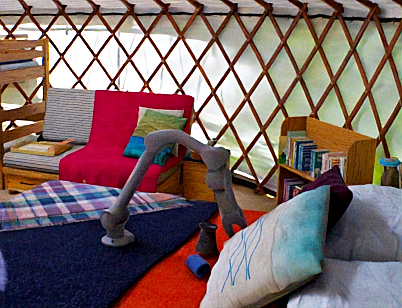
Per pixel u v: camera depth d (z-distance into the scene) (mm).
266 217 1684
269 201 4487
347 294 1267
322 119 3956
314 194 1627
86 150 4479
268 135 4543
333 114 3819
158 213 2332
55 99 4841
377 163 3352
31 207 2313
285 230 1477
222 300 1423
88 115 4714
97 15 5520
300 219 1501
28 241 1975
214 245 1906
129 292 1661
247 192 4712
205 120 5118
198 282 1730
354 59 3544
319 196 1606
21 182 4307
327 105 3883
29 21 5748
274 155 4457
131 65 5518
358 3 3342
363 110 3482
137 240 2036
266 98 4532
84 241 2005
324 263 1468
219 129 5017
